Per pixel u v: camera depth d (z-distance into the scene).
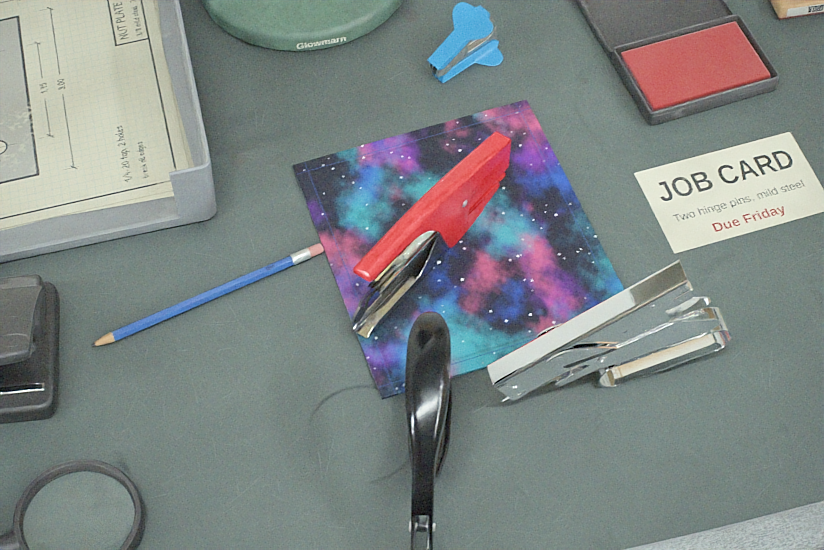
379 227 1.117
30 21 1.244
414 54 1.216
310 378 1.049
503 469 1.006
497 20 1.235
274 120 1.181
